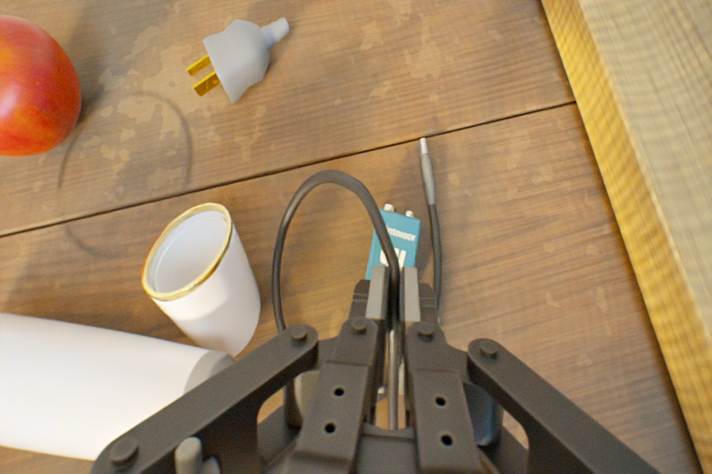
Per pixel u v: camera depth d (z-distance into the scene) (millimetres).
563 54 247
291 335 110
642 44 213
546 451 84
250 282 196
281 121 253
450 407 82
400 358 124
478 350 107
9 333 176
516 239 226
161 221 234
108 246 230
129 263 226
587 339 209
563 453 80
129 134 252
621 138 205
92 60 271
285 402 110
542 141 245
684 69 208
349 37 272
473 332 211
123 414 152
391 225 213
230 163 245
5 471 195
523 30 271
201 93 240
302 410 108
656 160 192
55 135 227
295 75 264
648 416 197
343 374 90
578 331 210
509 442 105
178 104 259
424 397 84
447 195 236
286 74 264
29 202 239
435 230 222
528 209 232
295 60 267
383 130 250
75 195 240
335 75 263
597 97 220
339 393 87
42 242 231
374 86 260
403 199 235
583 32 225
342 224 231
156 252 188
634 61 210
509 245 225
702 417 176
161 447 78
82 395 156
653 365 204
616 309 213
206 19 280
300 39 273
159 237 190
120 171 245
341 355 105
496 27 273
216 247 209
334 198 236
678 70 208
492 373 99
